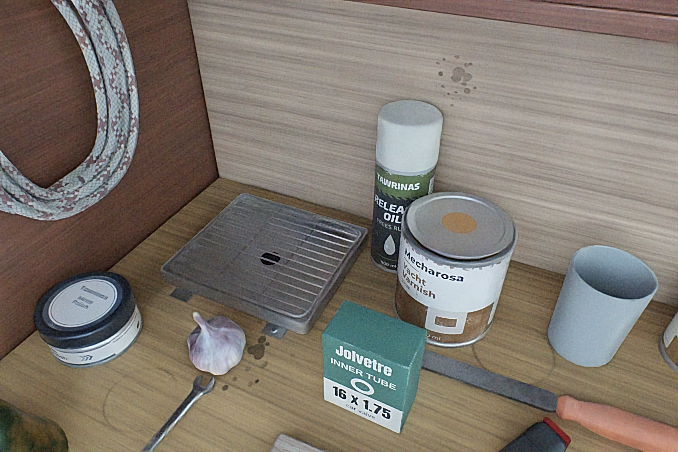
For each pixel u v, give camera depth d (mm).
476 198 494
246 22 568
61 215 453
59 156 490
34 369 478
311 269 582
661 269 524
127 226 601
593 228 531
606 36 424
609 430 413
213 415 441
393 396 398
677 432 402
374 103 557
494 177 546
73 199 465
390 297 553
